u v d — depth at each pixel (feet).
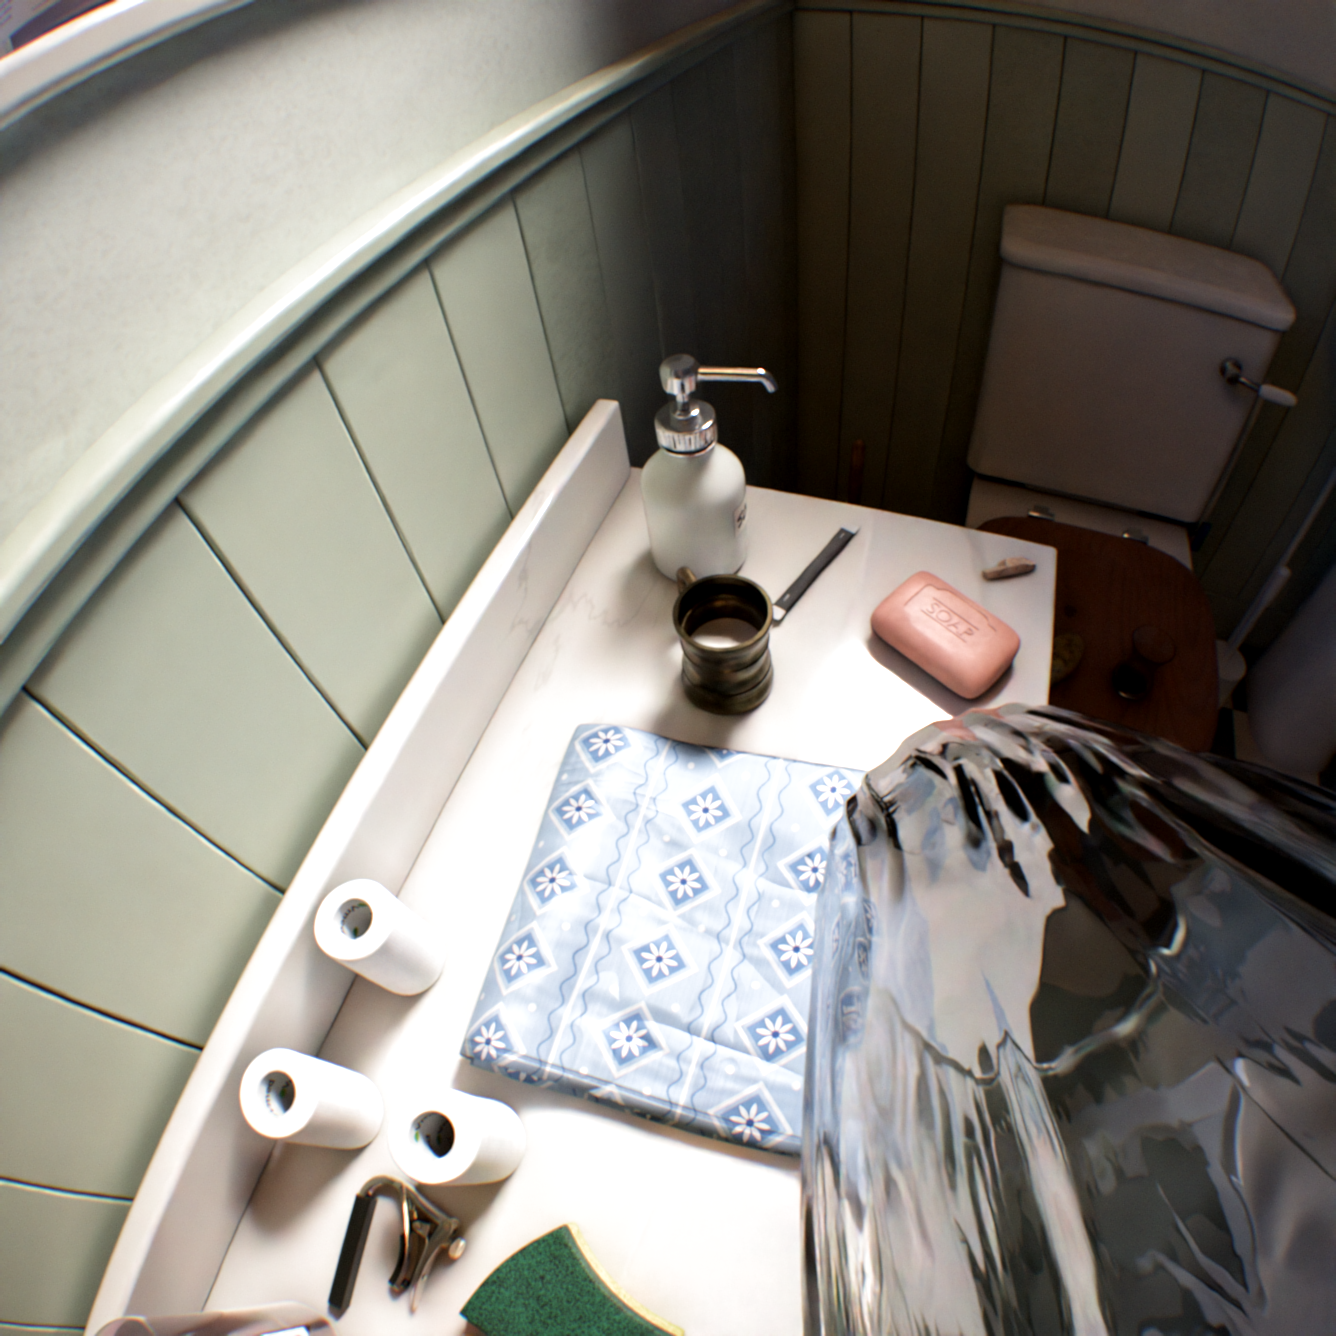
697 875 1.379
